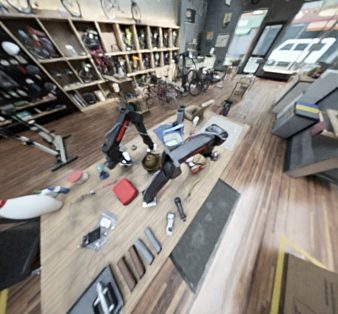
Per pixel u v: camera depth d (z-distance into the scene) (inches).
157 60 157.31
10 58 72.72
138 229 18.15
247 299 29.21
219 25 212.72
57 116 113.69
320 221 41.37
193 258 35.72
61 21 80.91
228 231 40.75
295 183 53.19
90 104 124.87
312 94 73.02
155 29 135.81
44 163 68.75
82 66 106.63
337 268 32.35
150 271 14.55
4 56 70.55
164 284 31.86
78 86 105.48
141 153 30.96
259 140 77.47
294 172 53.41
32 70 75.51
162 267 34.51
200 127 39.16
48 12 72.72
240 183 54.60
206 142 11.59
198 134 12.15
